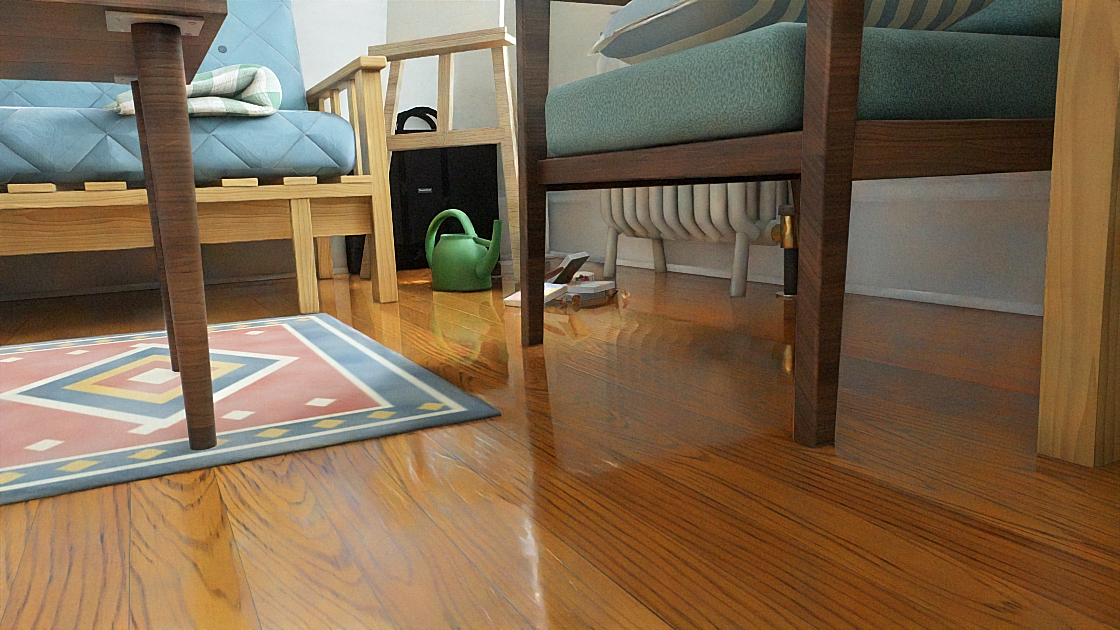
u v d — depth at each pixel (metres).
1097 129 0.671
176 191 0.796
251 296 2.196
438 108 2.389
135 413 1.002
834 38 0.728
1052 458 0.730
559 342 1.363
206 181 1.847
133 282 2.472
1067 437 0.720
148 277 2.488
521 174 1.314
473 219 2.861
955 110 0.913
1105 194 0.671
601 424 0.885
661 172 1.001
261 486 0.741
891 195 1.675
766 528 0.606
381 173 1.914
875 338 1.287
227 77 1.712
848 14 0.732
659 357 1.213
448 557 0.580
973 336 1.272
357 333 1.510
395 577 0.554
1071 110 0.687
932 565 0.541
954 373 1.046
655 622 0.483
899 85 0.865
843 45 0.734
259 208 1.819
